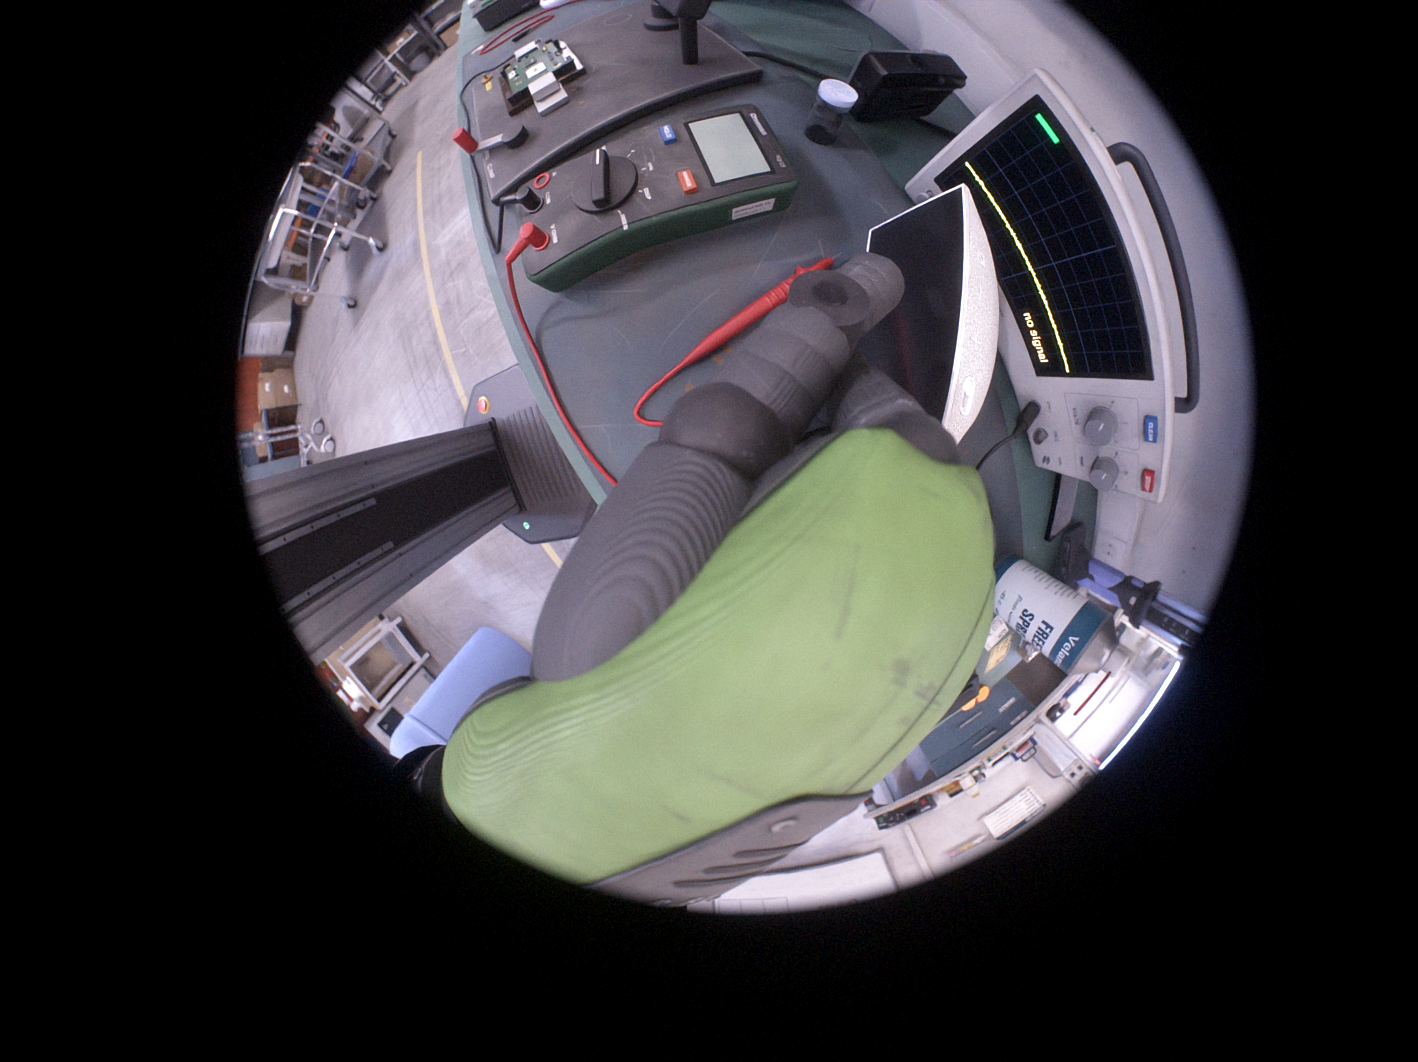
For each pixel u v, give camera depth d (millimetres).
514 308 167
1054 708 360
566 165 131
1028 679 755
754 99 169
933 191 156
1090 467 138
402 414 814
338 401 718
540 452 664
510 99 116
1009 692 590
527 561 924
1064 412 152
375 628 629
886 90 132
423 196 721
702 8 68
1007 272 144
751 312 172
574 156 161
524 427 655
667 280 177
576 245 137
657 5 106
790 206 179
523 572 925
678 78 146
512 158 140
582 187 130
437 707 328
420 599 866
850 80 141
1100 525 244
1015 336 170
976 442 207
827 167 179
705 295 180
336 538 125
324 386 677
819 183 180
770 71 166
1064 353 130
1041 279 121
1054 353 139
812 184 179
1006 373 208
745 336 184
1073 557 215
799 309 53
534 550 924
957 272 110
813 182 179
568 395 176
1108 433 104
